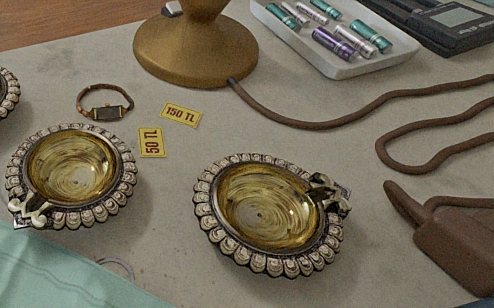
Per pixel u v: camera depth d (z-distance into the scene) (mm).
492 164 354
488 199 320
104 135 343
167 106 405
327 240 275
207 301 274
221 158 328
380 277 284
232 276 286
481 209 323
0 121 394
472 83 419
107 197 301
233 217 305
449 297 277
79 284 279
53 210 294
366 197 331
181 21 447
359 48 453
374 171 349
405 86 426
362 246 301
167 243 304
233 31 460
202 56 428
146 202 329
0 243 302
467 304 258
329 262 267
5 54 469
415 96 415
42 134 345
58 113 401
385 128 384
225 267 291
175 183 341
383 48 451
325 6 513
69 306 270
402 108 403
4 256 295
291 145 370
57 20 1916
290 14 507
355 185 339
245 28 475
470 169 350
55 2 2031
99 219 289
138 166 354
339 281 283
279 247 285
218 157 361
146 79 437
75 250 300
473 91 419
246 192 320
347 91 421
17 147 370
